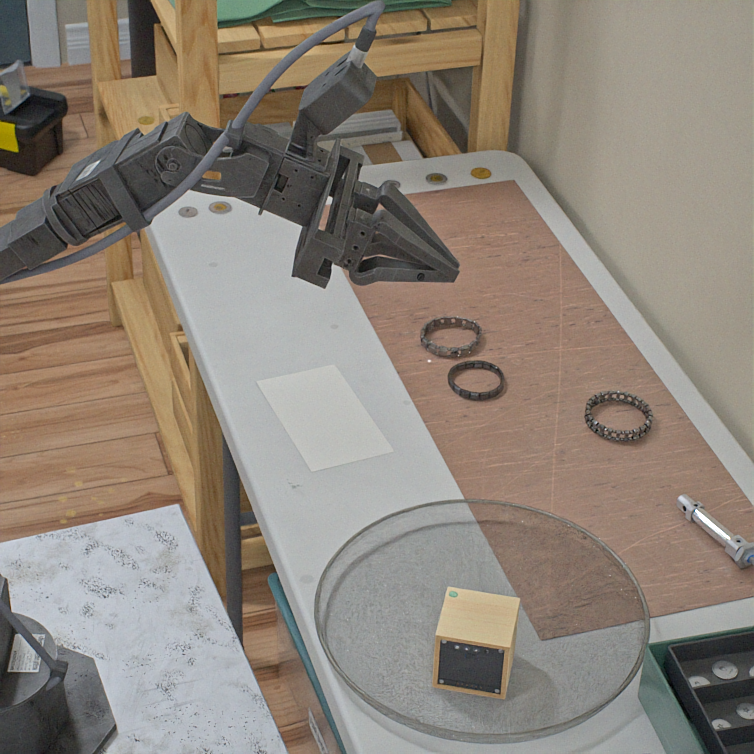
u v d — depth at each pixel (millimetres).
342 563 1621
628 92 1969
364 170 2210
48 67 4025
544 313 1961
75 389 3041
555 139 2201
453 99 2556
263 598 2637
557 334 1928
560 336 1925
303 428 1781
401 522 1670
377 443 1765
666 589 1604
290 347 1895
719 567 1630
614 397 1830
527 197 2168
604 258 2109
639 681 1512
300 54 1159
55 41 3992
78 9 3981
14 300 3256
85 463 2880
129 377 3074
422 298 1977
